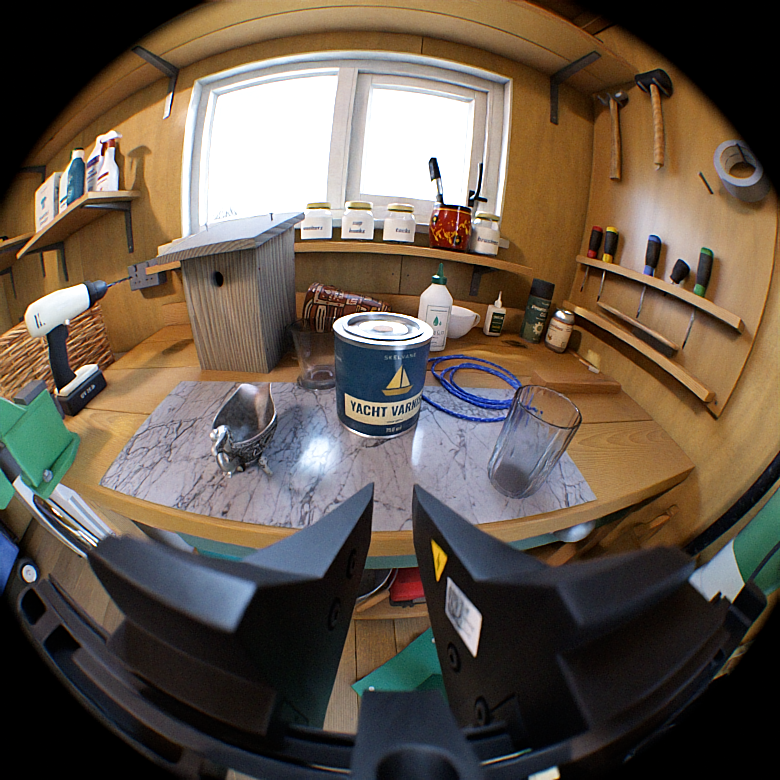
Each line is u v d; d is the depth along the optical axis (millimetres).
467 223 482
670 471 255
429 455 282
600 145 346
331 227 502
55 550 425
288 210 569
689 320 277
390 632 706
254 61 218
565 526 238
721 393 213
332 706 436
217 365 396
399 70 319
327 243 481
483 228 500
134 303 565
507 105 359
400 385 262
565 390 425
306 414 323
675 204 222
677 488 305
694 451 277
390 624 733
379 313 308
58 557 412
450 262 627
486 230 500
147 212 418
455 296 682
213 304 334
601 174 397
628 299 440
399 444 293
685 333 292
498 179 517
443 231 492
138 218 417
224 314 344
